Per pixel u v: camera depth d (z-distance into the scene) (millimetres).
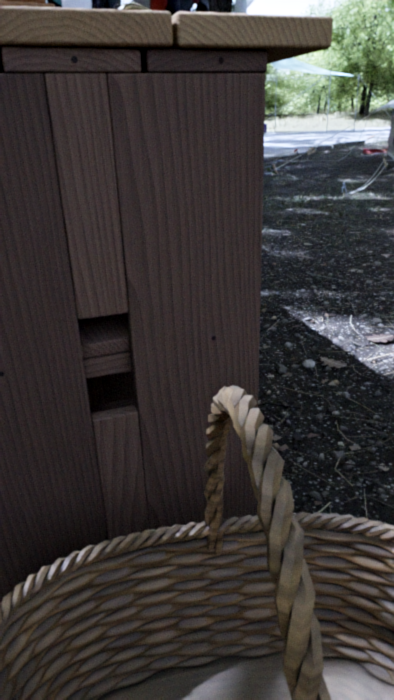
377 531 401
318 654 175
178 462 515
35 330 412
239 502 566
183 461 516
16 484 462
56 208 382
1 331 403
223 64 381
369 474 701
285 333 1169
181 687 430
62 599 386
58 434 456
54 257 395
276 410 862
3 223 373
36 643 374
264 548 423
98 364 460
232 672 439
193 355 472
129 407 483
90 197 387
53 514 488
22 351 415
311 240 2047
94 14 337
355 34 22577
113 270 415
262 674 438
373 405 867
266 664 445
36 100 350
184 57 371
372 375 968
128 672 429
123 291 425
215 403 294
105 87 361
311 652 175
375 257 1768
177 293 442
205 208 421
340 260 1748
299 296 1409
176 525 409
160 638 432
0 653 344
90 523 507
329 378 963
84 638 404
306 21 382
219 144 404
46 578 370
